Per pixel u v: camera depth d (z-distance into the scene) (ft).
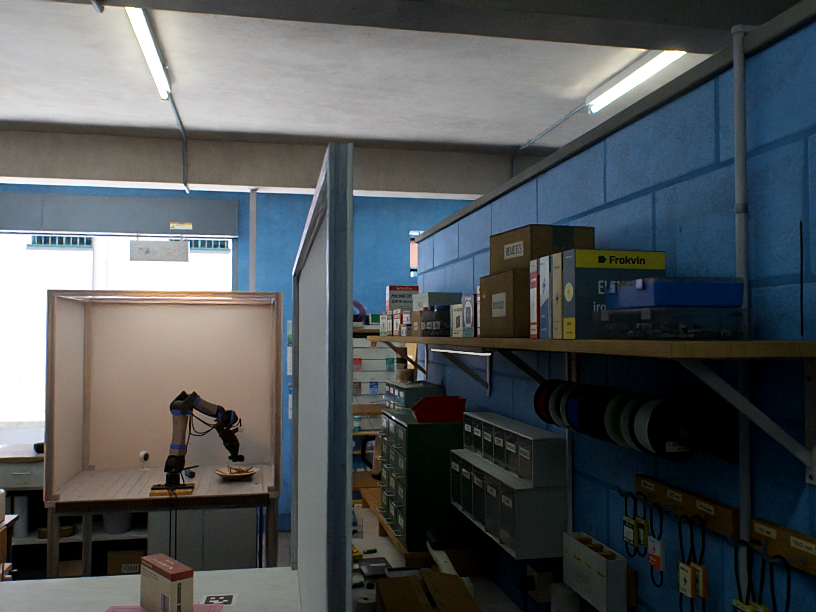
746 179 3.707
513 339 4.680
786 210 3.460
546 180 6.351
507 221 7.329
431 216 21.671
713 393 4.004
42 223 19.256
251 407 14.180
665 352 2.936
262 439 14.202
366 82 11.759
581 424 4.634
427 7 6.942
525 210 6.839
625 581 4.806
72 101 12.731
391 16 7.140
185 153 15.047
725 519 3.775
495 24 7.323
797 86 3.395
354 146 15.781
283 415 20.681
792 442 3.237
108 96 12.461
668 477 4.436
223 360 14.104
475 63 10.929
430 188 16.105
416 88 12.045
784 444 3.229
